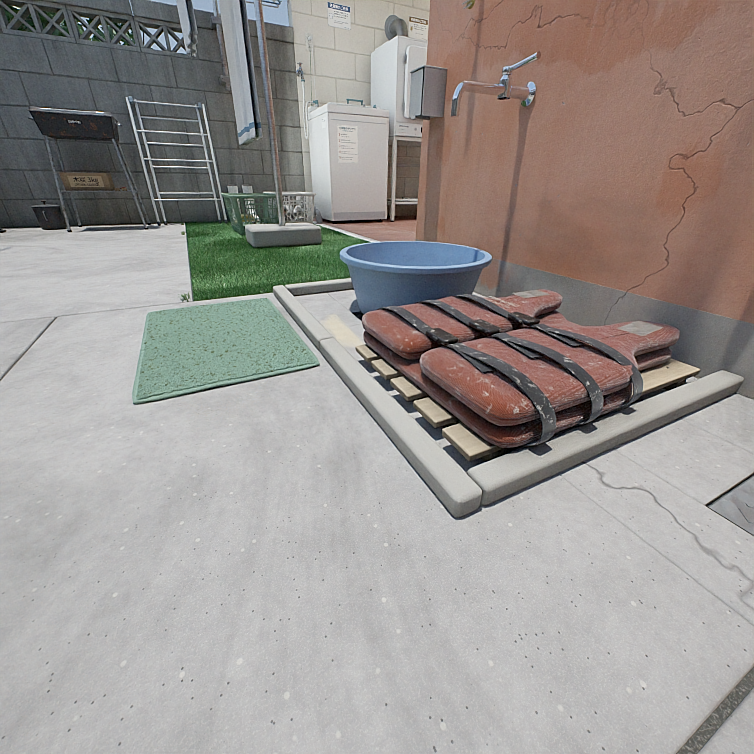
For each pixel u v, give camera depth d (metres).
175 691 0.271
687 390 0.610
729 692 0.276
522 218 1.031
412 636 0.305
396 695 0.270
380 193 3.302
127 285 1.302
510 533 0.396
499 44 0.982
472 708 0.264
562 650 0.297
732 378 0.650
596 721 0.258
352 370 0.661
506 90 0.889
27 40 2.396
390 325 0.667
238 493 0.443
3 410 0.595
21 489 0.444
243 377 0.689
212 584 0.343
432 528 0.401
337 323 0.975
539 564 0.365
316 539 0.387
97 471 0.473
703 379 0.646
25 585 0.340
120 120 2.764
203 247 2.061
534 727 0.255
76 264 1.610
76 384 0.672
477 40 1.045
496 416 0.441
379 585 0.344
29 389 0.655
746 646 0.302
